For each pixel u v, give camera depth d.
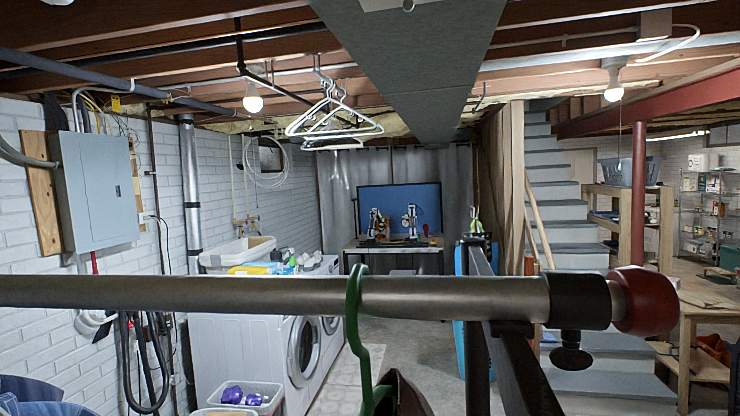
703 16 1.446
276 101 2.288
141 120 2.365
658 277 0.175
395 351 3.562
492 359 0.219
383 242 4.535
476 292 0.191
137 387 2.257
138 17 1.071
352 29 0.650
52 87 1.656
